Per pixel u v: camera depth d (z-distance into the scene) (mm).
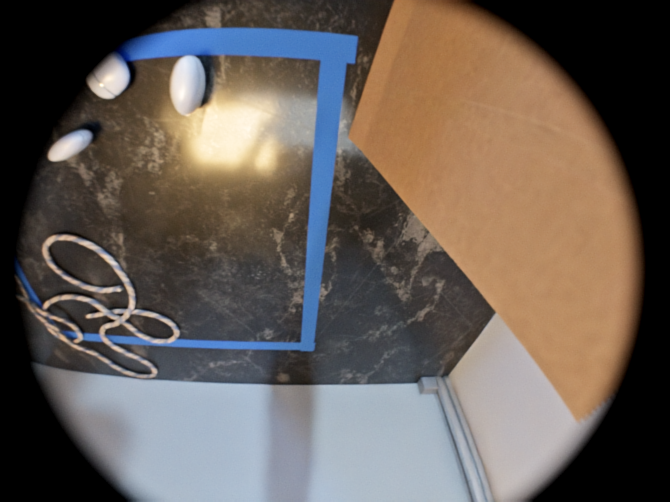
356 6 231
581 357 69
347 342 585
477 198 118
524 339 90
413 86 186
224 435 575
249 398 653
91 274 426
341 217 387
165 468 500
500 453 487
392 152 208
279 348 586
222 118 294
